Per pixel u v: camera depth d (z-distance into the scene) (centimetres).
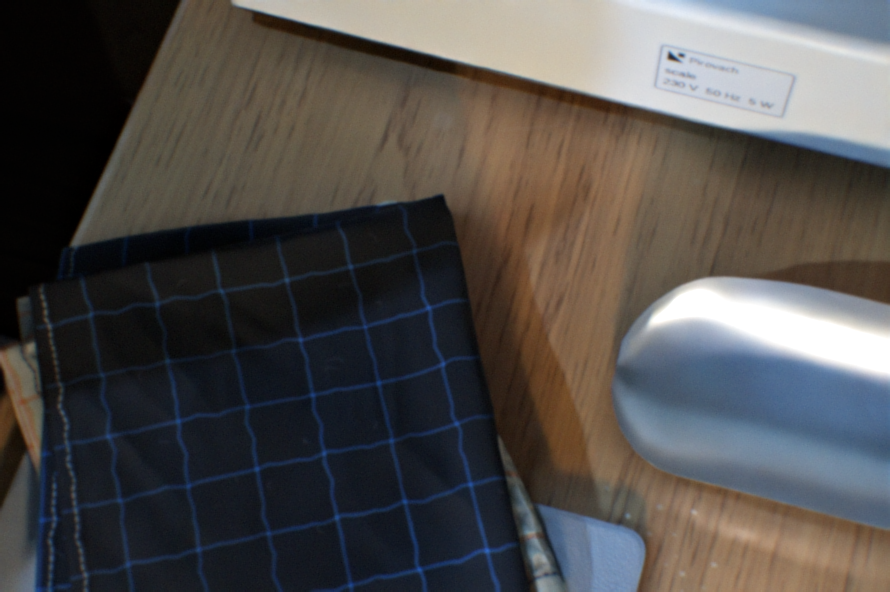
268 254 61.2
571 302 62.4
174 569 56.5
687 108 63.2
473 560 56.1
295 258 61.3
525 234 63.7
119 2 139.2
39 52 151.6
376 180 64.9
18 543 58.4
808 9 58.0
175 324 60.5
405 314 60.6
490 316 62.3
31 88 157.4
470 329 60.0
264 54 67.5
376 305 60.9
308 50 67.6
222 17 68.3
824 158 64.9
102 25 143.3
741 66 59.8
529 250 63.4
